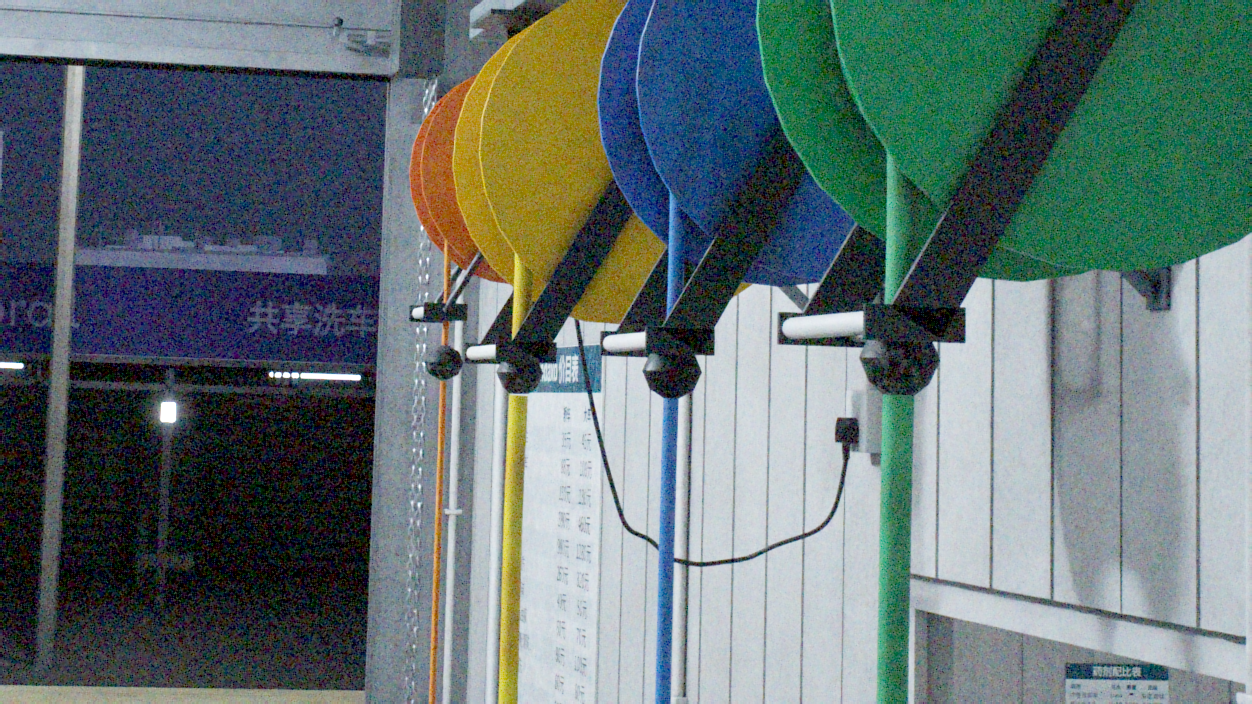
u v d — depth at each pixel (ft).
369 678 21.860
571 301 9.888
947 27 5.929
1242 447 8.778
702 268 7.789
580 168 9.993
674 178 7.845
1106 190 5.947
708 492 15.025
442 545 21.868
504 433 20.686
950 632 11.937
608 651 17.109
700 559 15.110
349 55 22.527
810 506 13.207
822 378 13.133
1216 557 8.916
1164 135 5.986
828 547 12.898
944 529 11.392
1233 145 6.012
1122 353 9.753
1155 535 9.380
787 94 6.428
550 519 18.885
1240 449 8.791
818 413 13.164
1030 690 22.569
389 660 21.681
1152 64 6.002
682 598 15.308
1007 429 10.766
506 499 9.858
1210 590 8.945
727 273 7.800
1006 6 5.959
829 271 6.429
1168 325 9.371
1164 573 9.293
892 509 5.816
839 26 5.886
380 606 21.722
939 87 5.909
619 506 11.885
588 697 17.462
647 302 8.330
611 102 8.351
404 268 22.093
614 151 8.333
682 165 7.854
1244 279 8.677
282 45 22.495
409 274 22.094
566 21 10.052
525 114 9.982
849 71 5.878
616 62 8.369
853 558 12.529
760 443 14.095
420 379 21.075
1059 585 10.172
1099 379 9.917
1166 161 5.979
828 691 12.778
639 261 9.988
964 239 5.838
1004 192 5.867
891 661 5.774
